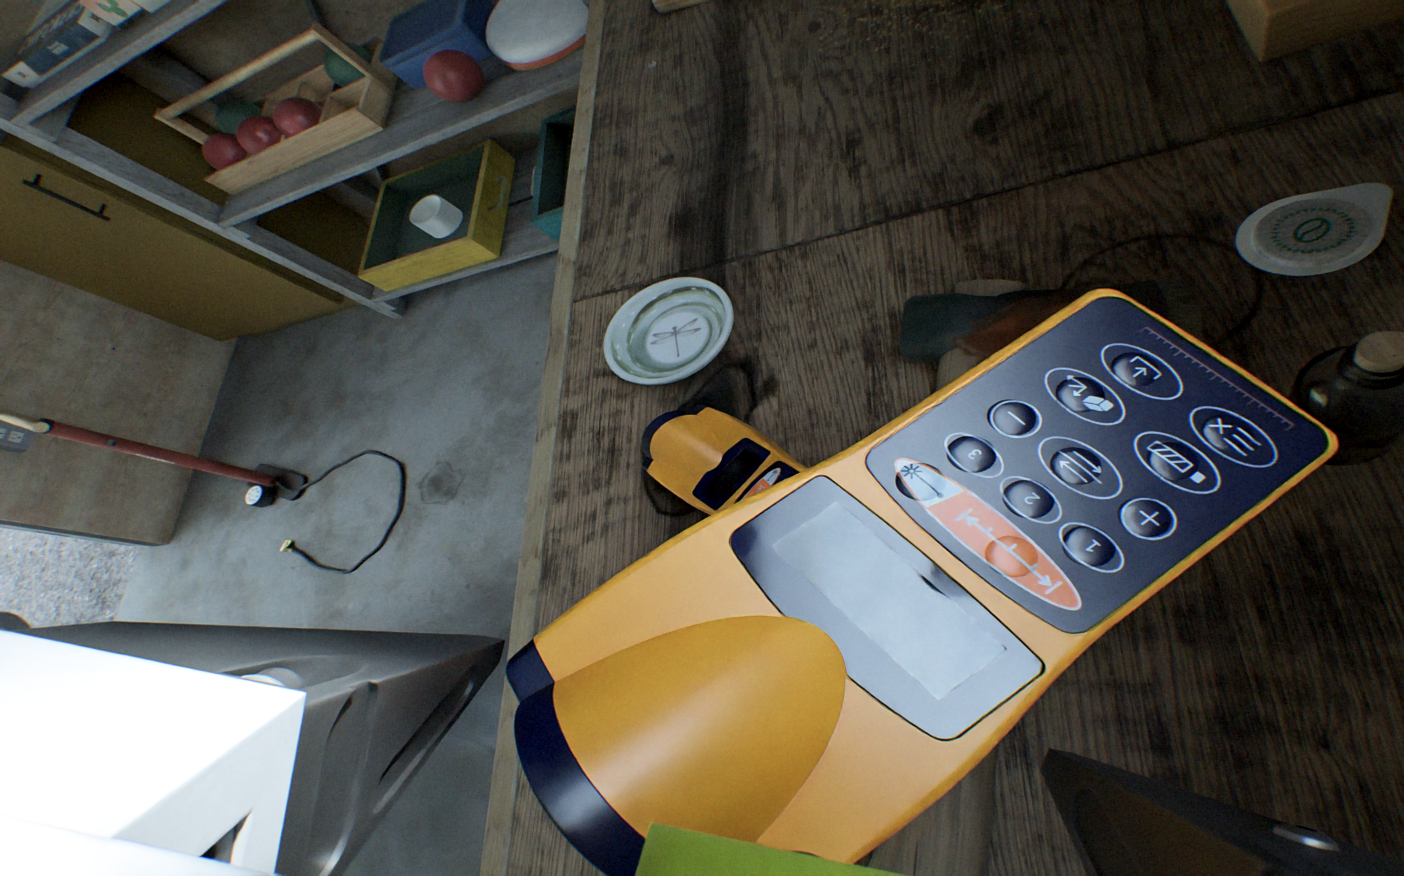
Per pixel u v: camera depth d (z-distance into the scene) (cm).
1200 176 40.9
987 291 41.3
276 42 178.2
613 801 10.2
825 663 12.0
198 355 255.9
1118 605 12.2
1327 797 29.0
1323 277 36.2
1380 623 30.3
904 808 11.3
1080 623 12.1
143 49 132.3
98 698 6.0
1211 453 12.9
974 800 32.5
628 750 10.7
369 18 171.4
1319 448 12.8
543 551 51.6
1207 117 42.0
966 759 11.5
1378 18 39.2
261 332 260.4
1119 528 12.6
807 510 13.1
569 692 11.7
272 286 218.2
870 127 53.0
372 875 154.1
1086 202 43.3
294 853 7.2
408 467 199.0
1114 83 45.5
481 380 199.5
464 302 216.3
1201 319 37.3
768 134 57.4
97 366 229.3
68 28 137.5
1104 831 10.5
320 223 228.2
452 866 146.6
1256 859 7.7
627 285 57.9
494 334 204.5
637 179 62.3
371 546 193.4
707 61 64.3
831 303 48.6
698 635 12.2
